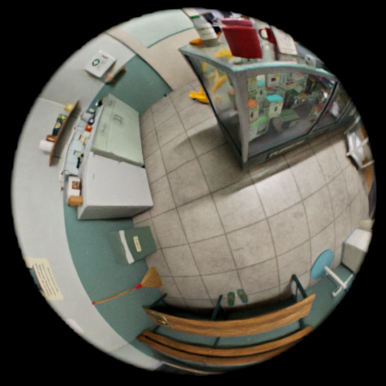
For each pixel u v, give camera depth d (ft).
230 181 3.303
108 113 3.077
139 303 2.819
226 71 0.507
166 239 4.037
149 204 4.020
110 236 3.152
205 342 1.296
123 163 3.486
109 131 3.049
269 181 2.830
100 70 1.502
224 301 2.879
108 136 2.975
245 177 3.130
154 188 4.442
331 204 1.747
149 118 5.162
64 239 1.698
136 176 3.910
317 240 1.888
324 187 1.946
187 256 3.644
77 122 2.786
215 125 3.620
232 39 0.209
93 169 2.309
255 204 2.956
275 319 0.977
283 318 0.868
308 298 0.749
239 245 3.016
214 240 3.337
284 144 1.889
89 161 2.215
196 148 3.840
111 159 3.018
